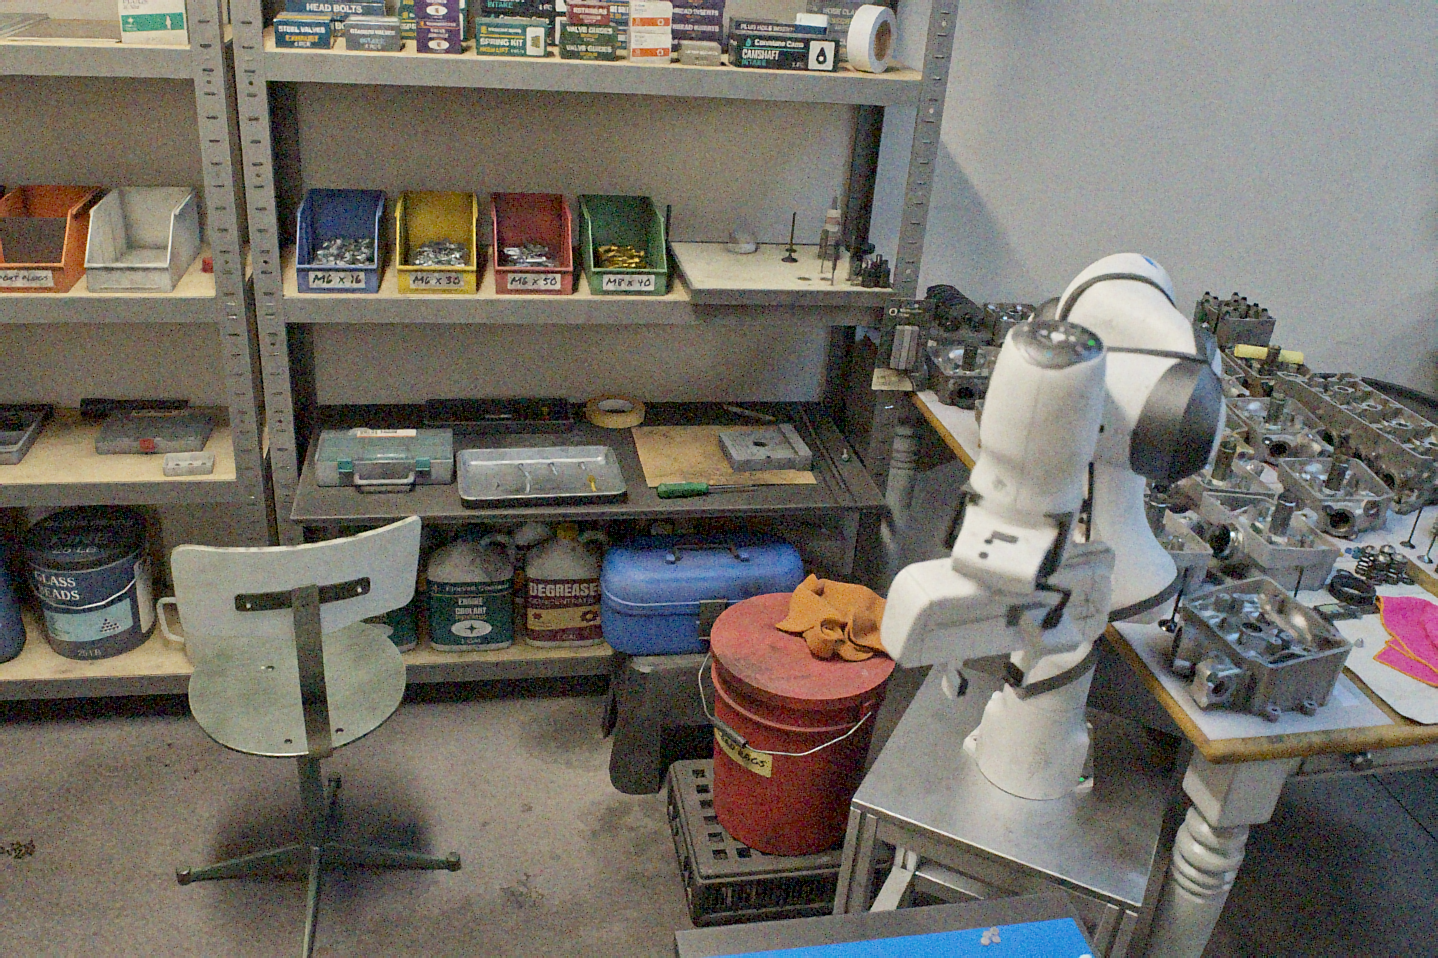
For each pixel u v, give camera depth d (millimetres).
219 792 2307
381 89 2316
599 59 2052
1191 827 1602
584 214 2278
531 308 2201
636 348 2663
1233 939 2160
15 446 2283
